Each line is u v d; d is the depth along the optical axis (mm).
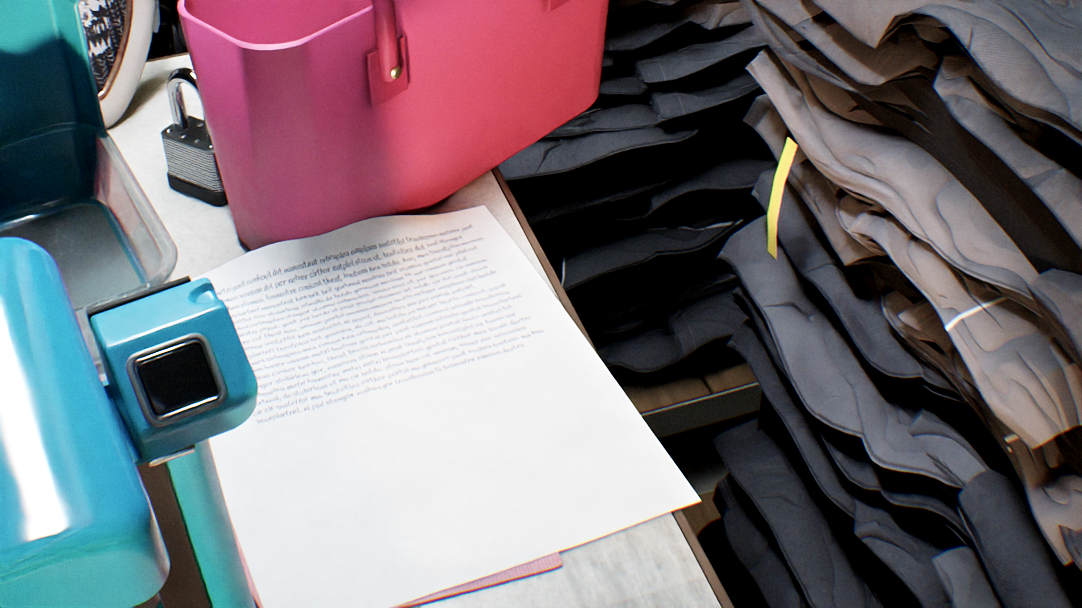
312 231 786
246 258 797
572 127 1309
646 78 1290
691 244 1407
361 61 753
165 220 868
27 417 359
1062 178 652
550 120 916
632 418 680
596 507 628
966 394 760
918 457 829
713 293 1477
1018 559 708
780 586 1078
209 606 512
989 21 699
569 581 590
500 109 868
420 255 815
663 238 1397
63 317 394
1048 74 667
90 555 330
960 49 777
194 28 745
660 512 621
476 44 823
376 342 746
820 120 898
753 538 1141
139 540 339
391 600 585
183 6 757
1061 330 646
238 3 803
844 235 885
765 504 1075
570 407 691
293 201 771
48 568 326
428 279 795
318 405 705
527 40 860
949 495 820
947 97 744
